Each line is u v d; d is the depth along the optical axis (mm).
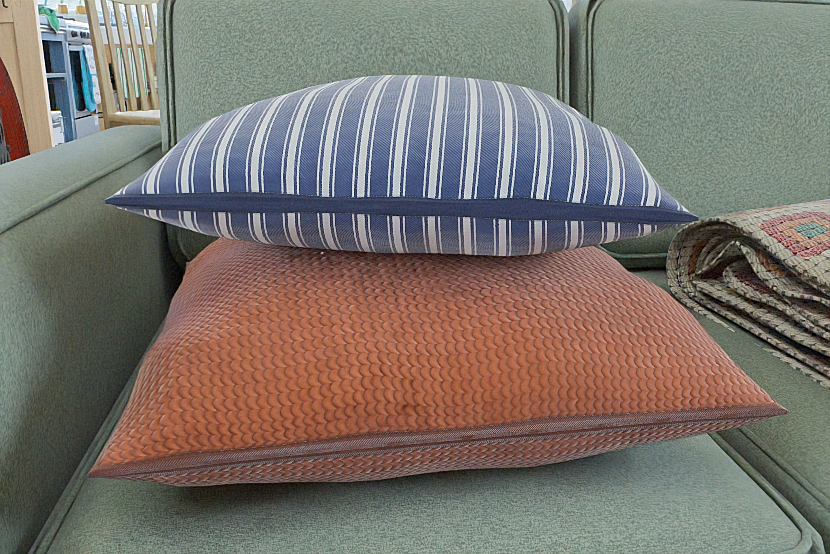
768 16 857
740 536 412
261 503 417
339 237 424
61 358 494
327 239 428
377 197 402
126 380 658
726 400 416
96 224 590
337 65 774
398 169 403
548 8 831
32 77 3268
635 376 412
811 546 424
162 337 426
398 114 434
